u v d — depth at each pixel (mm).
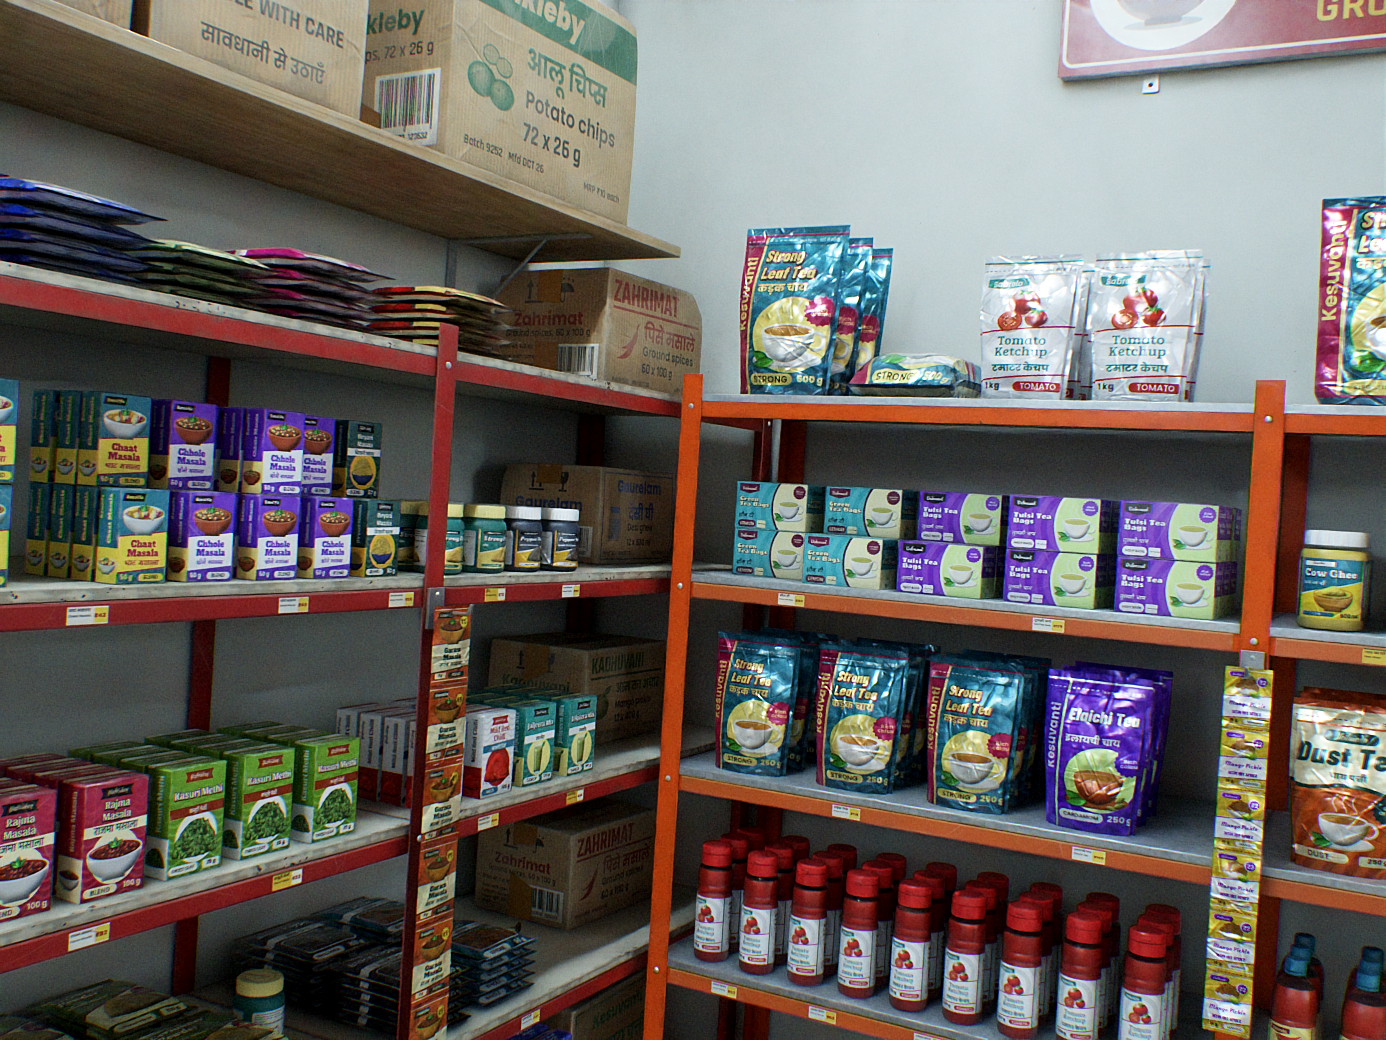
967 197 2312
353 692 2118
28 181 1227
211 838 1407
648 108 2623
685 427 2108
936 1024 1905
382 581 1581
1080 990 1827
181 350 1768
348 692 2108
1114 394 1828
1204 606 1759
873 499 2062
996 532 1966
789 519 2123
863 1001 1977
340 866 1546
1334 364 1703
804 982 2021
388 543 1617
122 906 1291
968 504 1986
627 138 2136
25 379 1601
